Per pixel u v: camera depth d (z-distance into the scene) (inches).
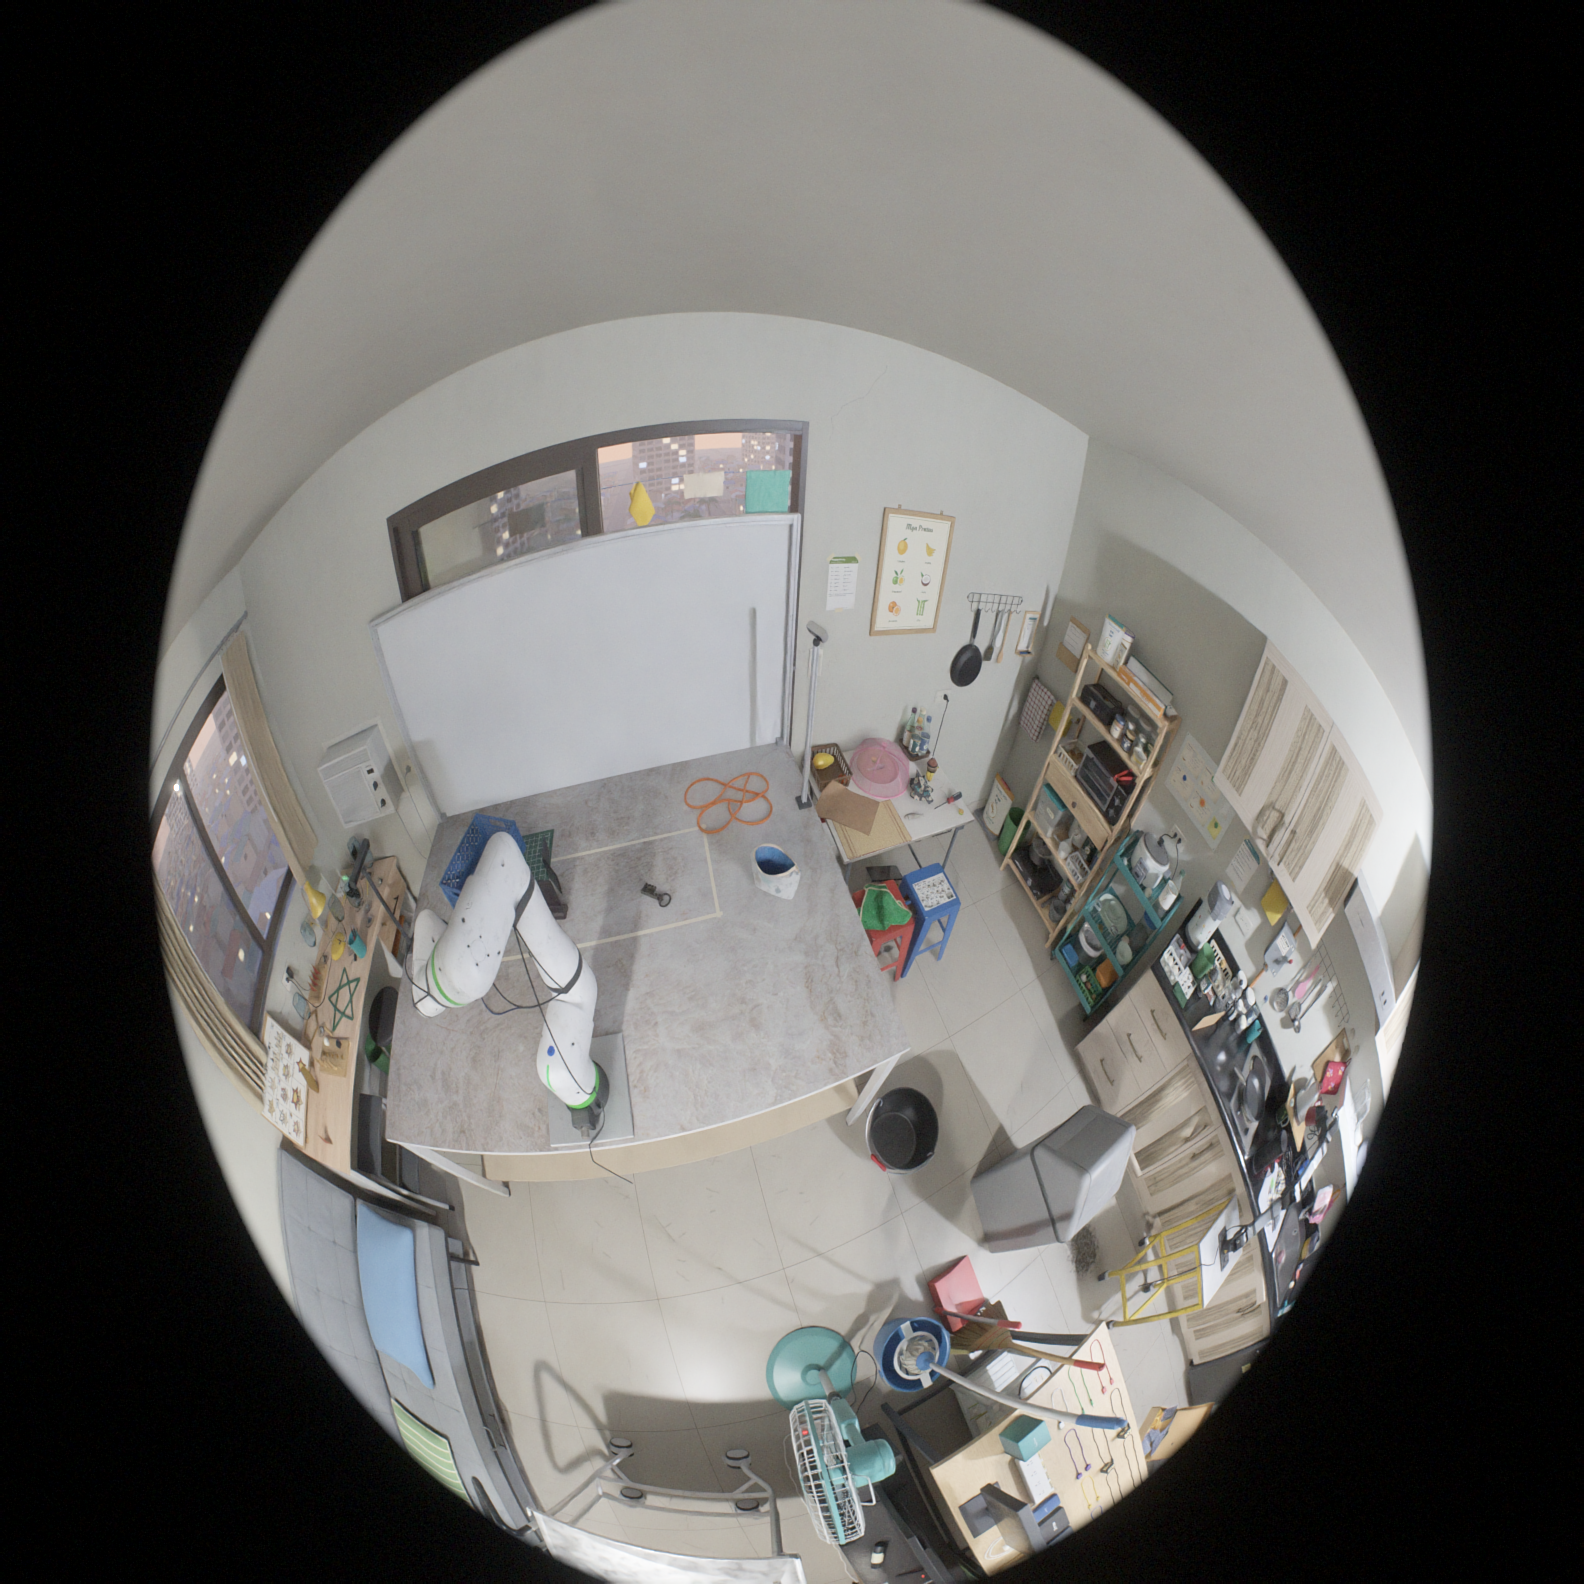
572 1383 28.39
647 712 67.95
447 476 37.08
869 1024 47.26
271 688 29.01
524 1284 39.01
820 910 57.58
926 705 93.76
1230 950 46.74
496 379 33.47
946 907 80.89
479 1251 39.51
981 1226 54.01
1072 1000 84.02
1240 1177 21.91
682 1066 42.49
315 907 36.36
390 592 40.14
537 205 7.97
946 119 4.42
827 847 64.93
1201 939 51.07
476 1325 28.14
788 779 74.26
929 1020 83.20
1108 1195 34.75
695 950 52.28
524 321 24.96
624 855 61.04
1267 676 31.11
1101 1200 34.31
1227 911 45.37
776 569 62.27
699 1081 41.62
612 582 54.45
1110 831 72.40
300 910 37.46
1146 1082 51.60
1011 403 58.00
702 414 48.37
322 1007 35.06
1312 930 21.63
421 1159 46.01
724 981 49.89
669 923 54.45
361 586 36.29
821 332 45.66
